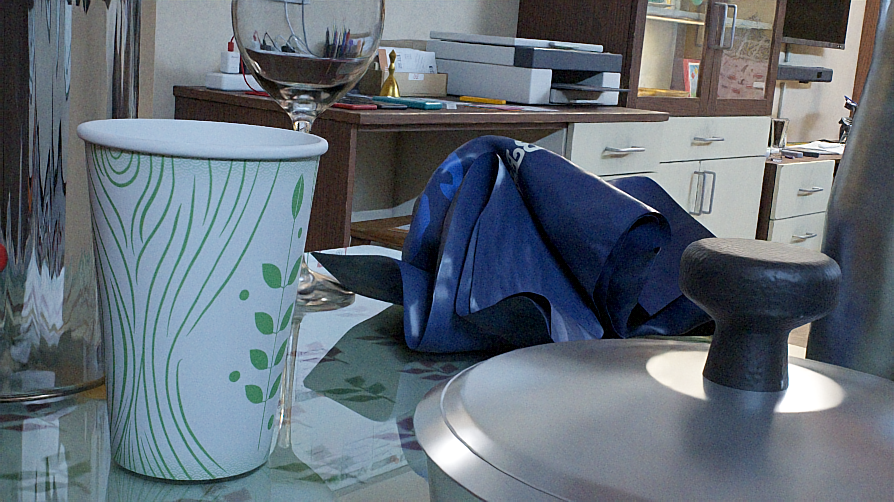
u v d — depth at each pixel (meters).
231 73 2.461
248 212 0.354
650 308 0.570
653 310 0.568
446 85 2.930
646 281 0.555
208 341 0.361
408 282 0.549
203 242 0.351
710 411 0.220
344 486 0.398
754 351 0.232
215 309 0.358
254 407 0.378
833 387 0.240
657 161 3.109
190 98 2.475
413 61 2.859
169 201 0.346
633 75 3.224
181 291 0.355
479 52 2.927
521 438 0.214
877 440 0.216
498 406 0.230
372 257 0.563
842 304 0.431
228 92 2.415
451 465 0.214
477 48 2.930
